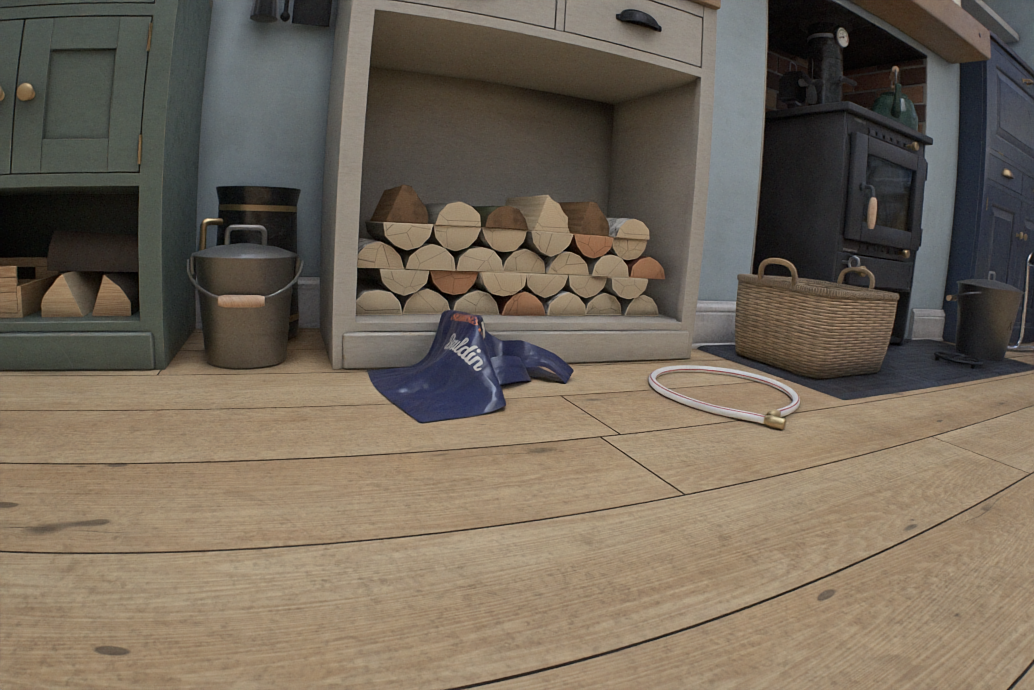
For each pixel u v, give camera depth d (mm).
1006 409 997
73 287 895
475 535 504
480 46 1127
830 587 425
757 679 323
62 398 720
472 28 1014
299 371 993
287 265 992
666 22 1137
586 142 1572
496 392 875
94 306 967
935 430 853
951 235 1931
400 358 1059
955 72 1789
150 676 280
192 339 1167
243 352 961
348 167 964
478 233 1163
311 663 321
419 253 1120
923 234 1836
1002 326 1514
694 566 465
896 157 1487
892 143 1497
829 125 1457
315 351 1150
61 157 785
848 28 1620
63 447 566
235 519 483
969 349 1601
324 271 1220
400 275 1119
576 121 1549
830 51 1624
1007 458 713
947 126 1808
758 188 1473
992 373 1346
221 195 1114
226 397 815
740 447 761
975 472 664
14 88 725
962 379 1254
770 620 386
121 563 385
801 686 313
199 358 1018
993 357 1549
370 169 1372
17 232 1073
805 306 1145
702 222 1267
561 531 521
